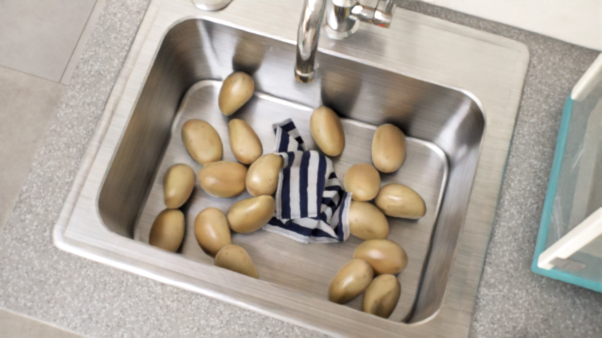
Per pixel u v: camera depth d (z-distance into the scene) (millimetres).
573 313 968
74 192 1011
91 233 994
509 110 1060
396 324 959
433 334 955
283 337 954
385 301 1091
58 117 1052
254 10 1110
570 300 974
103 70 1077
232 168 1166
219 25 1113
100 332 953
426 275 1134
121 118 1050
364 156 1220
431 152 1223
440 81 1075
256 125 1236
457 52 1091
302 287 1147
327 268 1158
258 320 961
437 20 1106
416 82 1089
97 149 1033
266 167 1153
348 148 1224
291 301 967
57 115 1053
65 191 1016
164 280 974
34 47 2110
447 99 1104
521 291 977
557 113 1063
